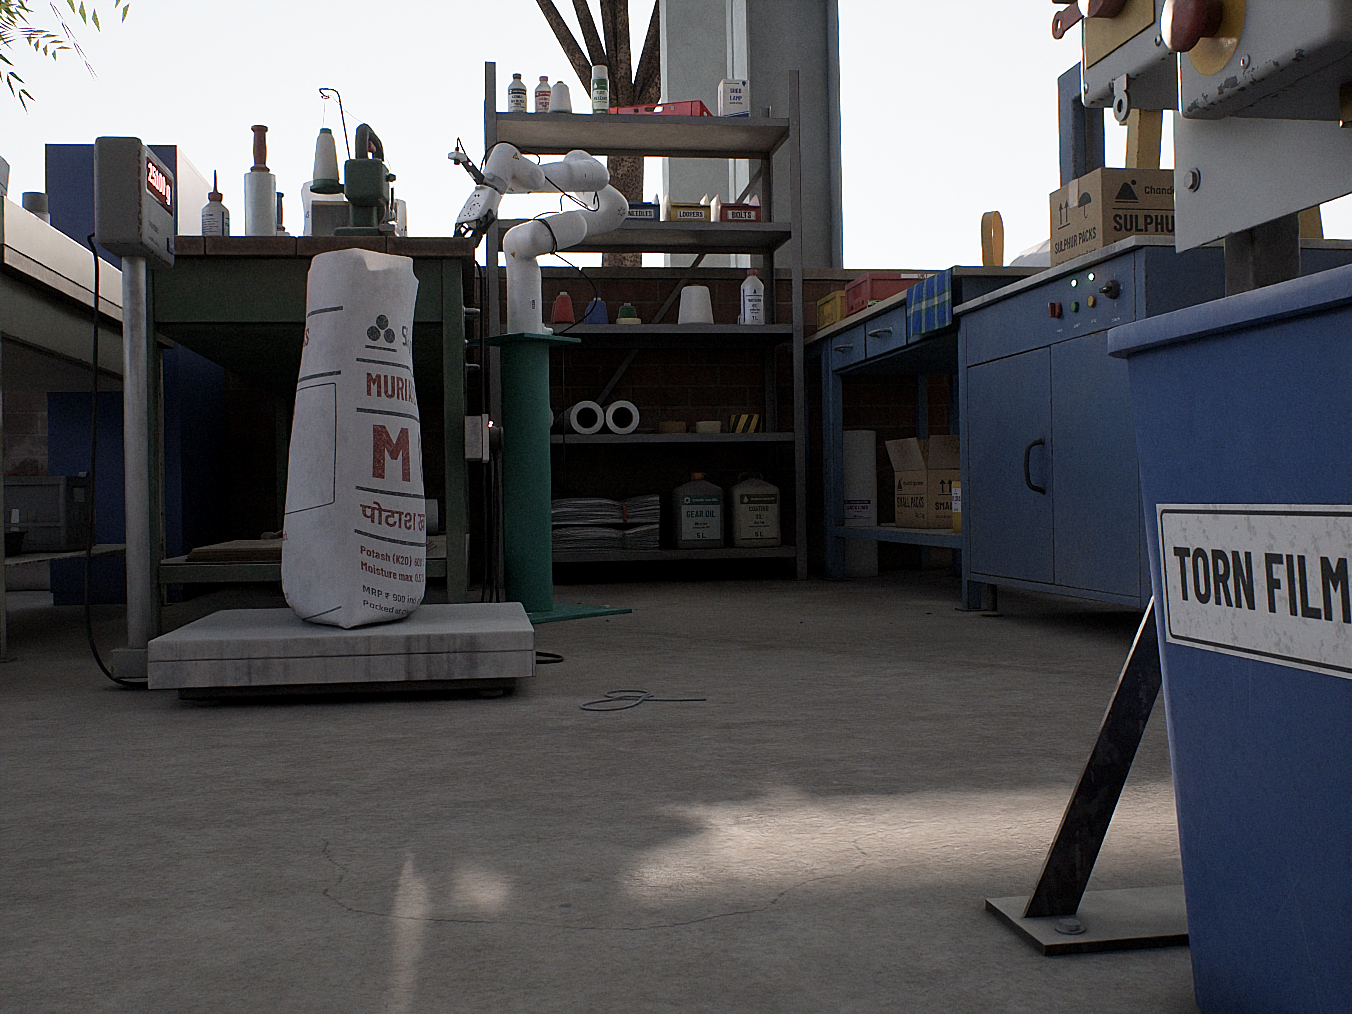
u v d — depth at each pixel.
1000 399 3.250
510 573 3.669
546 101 4.986
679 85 8.389
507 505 3.675
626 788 1.480
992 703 2.026
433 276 2.793
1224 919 0.772
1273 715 0.708
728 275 5.471
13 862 1.199
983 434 3.363
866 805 1.379
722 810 1.368
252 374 3.755
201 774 1.587
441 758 1.668
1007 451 3.213
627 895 1.080
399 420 2.296
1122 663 2.460
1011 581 3.201
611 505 4.991
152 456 2.705
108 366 3.659
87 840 1.277
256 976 0.904
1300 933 0.698
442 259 2.788
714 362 5.477
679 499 5.051
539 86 4.992
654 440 4.931
